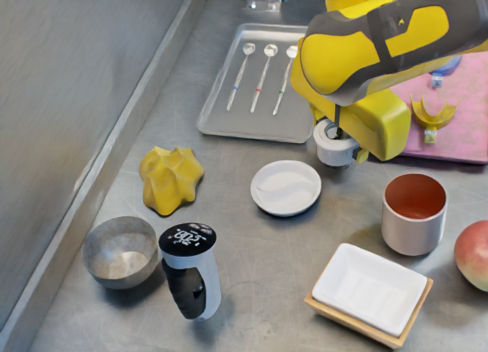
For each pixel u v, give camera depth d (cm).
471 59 111.1
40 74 81.5
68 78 87.8
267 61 115.3
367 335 78.4
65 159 89.5
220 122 107.0
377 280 81.9
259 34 121.7
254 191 94.3
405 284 80.0
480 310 80.5
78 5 88.1
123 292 87.4
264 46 119.2
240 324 82.5
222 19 126.5
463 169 95.6
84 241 86.7
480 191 92.6
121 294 87.2
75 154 91.9
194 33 124.4
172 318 84.0
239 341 81.0
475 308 80.7
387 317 78.5
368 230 90.1
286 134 103.6
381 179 95.9
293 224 92.1
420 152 96.4
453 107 103.6
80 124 92.3
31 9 78.1
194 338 81.8
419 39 57.7
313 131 103.9
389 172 96.7
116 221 89.3
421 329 79.6
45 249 87.3
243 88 112.0
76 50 88.9
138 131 107.3
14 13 75.1
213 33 123.8
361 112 85.5
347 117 90.1
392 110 84.6
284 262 88.0
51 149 85.9
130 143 104.9
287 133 103.8
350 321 77.1
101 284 85.2
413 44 58.5
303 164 96.7
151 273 89.0
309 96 95.3
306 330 81.0
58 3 83.4
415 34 57.8
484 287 79.3
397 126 84.8
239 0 130.3
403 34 58.9
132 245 91.1
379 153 87.8
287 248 89.5
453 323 79.7
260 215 93.7
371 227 90.4
